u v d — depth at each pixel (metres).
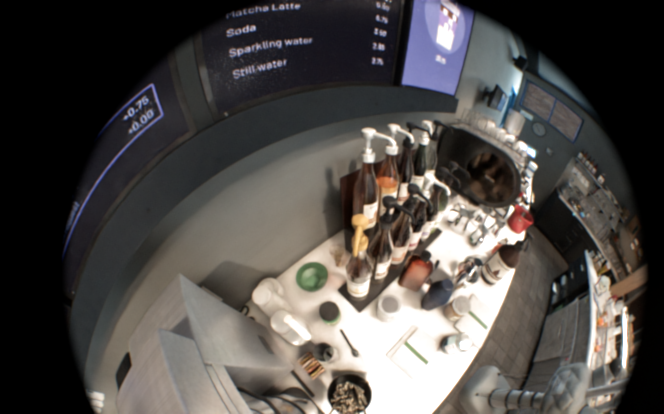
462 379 1.259
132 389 0.069
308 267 0.693
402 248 0.568
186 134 0.130
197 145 0.155
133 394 0.066
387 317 0.556
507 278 0.689
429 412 0.459
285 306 0.558
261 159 0.340
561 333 0.923
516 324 1.450
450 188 0.938
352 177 0.482
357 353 0.564
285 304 0.561
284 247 0.624
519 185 0.582
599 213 0.876
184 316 0.196
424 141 0.459
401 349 0.557
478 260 0.488
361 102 0.292
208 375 0.158
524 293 1.620
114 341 0.167
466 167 0.773
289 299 0.657
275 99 0.187
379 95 0.297
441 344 0.571
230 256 0.463
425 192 0.467
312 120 0.269
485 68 0.389
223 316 0.328
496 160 0.601
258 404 0.273
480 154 0.651
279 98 0.190
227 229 0.400
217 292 0.499
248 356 0.310
